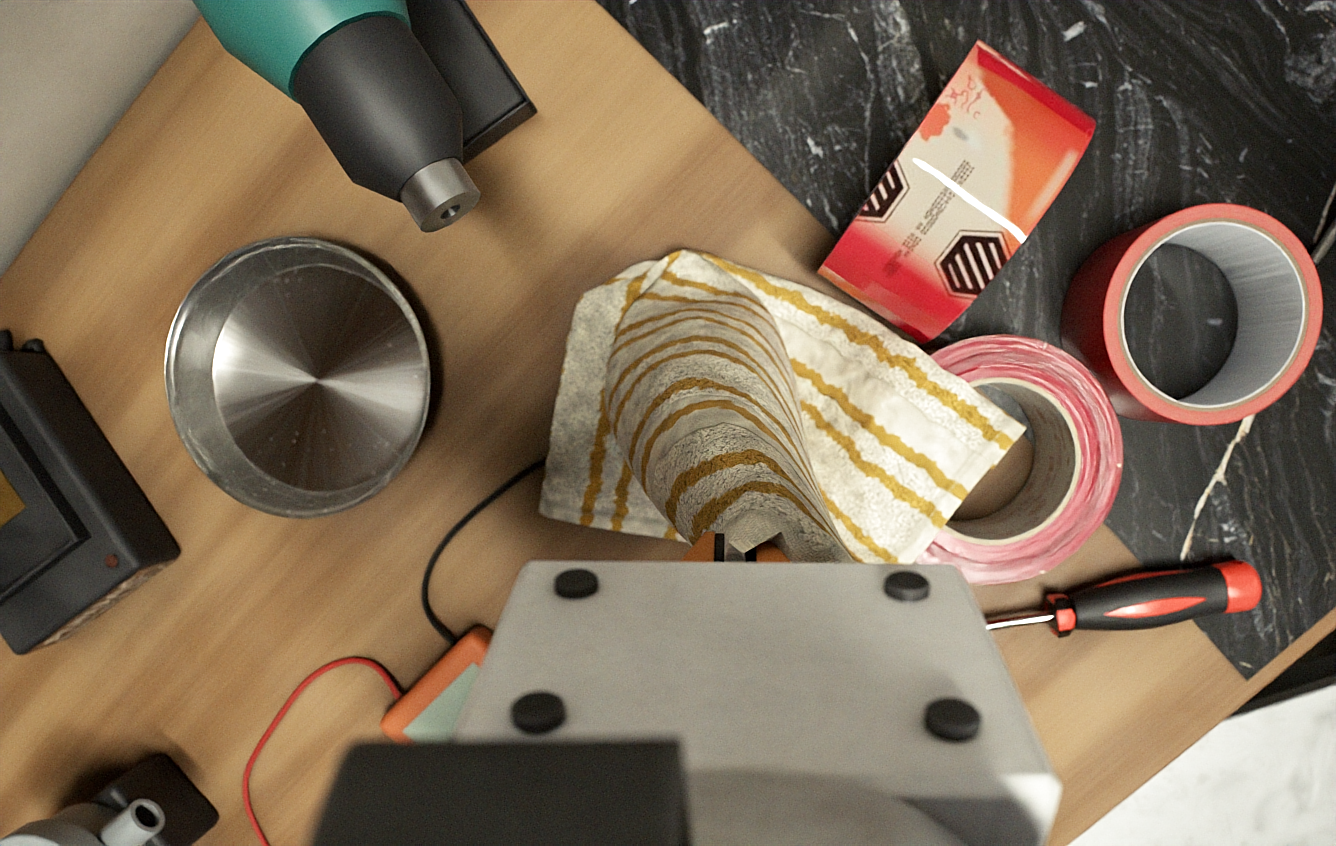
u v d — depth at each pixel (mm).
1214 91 429
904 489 414
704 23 448
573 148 467
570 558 507
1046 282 454
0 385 475
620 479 477
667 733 95
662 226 470
